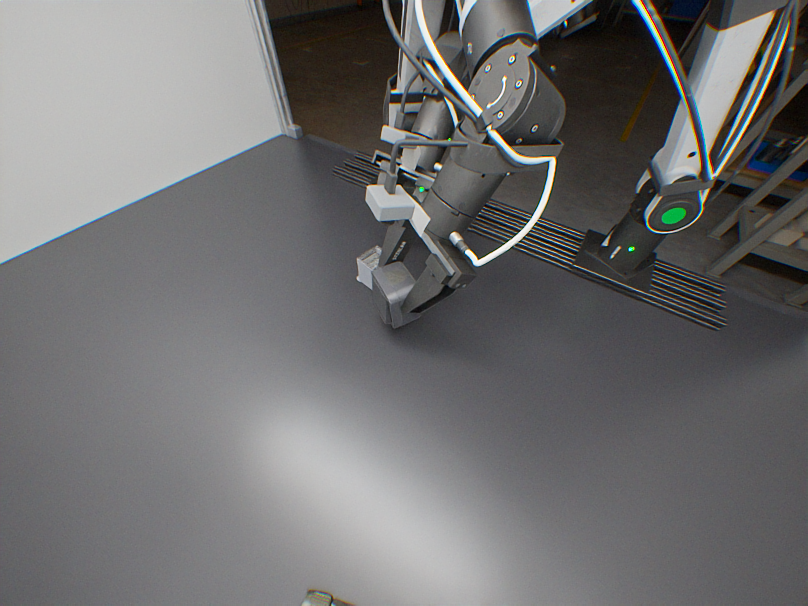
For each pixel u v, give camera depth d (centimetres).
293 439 36.5
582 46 458.1
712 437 38.3
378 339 45.5
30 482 32.9
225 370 41.6
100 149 56.0
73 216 57.1
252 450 35.6
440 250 30.5
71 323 45.3
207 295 49.5
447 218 29.1
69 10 46.1
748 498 34.3
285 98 78.9
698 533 32.2
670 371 43.9
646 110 304.7
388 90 51.1
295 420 37.8
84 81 50.6
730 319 50.2
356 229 61.2
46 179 52.1
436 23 42.0
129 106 56.7
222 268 53.3
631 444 37.5
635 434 38.2
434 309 49.3
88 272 51.6
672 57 27.1
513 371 43.0
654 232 45.7
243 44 67.7
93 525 30.8
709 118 34.5
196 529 30.9
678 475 35.5
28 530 30.4
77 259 53.4
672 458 36.6
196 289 50.2
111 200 60.8
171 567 29.1
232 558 29.6
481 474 34.9
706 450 37.3
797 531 32.6
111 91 53.8
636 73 382.0
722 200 206.5
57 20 45.6
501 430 38.0
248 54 69.5
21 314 46.0
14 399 38.2
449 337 46.1
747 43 29.6
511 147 24.6
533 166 26.9
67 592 27.8
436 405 39.6
